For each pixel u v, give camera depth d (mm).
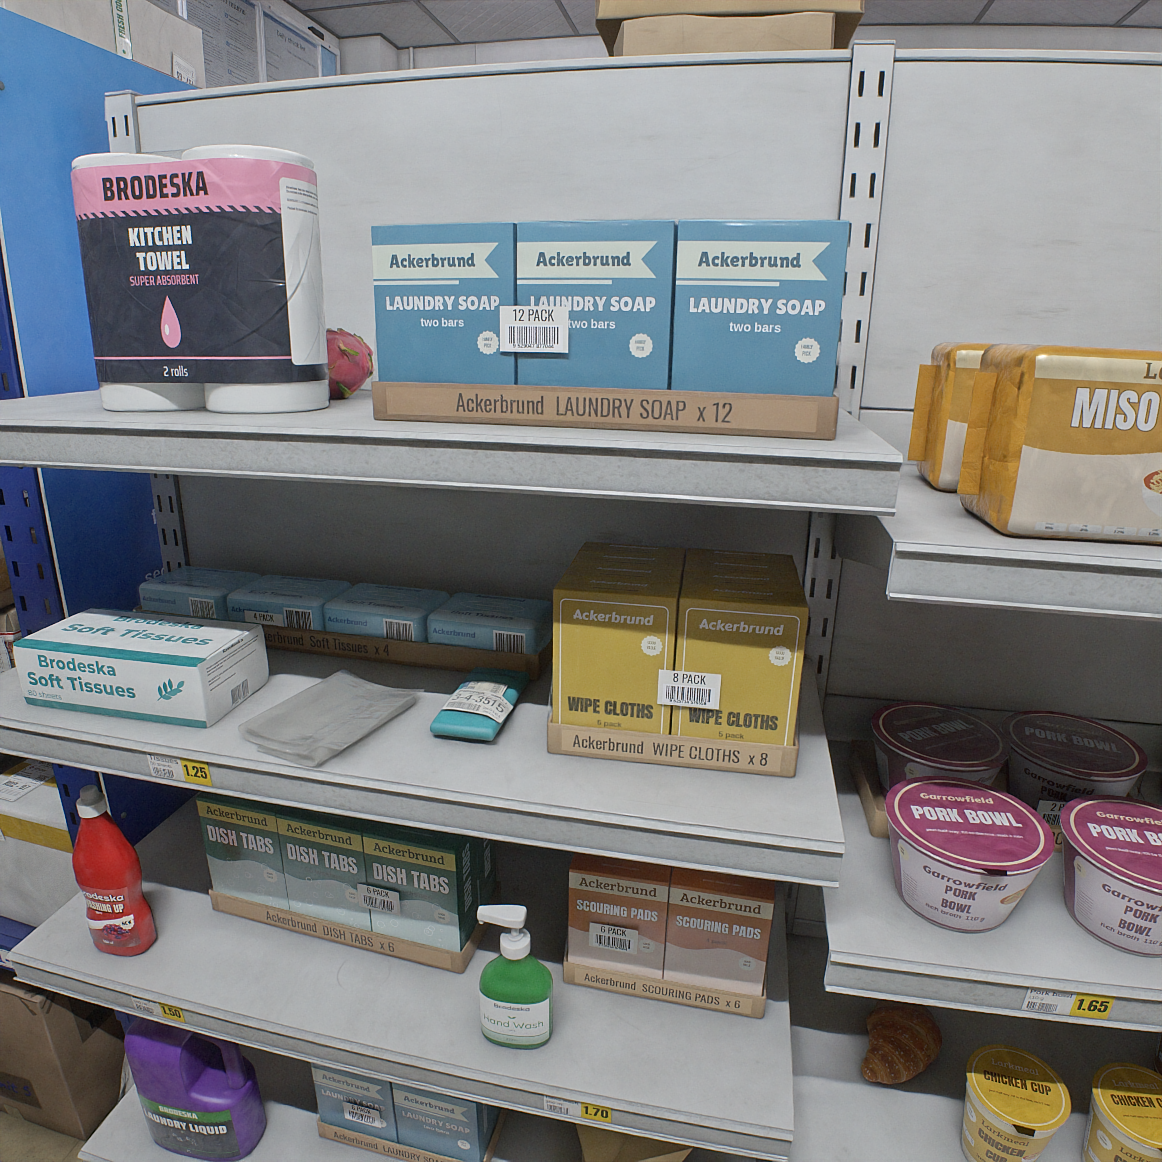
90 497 1014
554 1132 1048
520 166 847
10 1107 1523
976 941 632
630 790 661
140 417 644
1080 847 622
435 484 568
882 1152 756
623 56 792
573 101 816
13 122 839
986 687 912
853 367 851
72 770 1074
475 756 709
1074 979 589
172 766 714
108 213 629
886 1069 827
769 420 560
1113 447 497
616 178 831
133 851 862
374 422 616
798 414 554
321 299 694
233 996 831
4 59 816
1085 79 711
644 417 579
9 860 1252
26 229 876
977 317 797
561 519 961
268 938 918
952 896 624
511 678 813
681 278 548
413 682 857
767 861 611
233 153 603
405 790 659
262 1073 1120
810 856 600
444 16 3321
